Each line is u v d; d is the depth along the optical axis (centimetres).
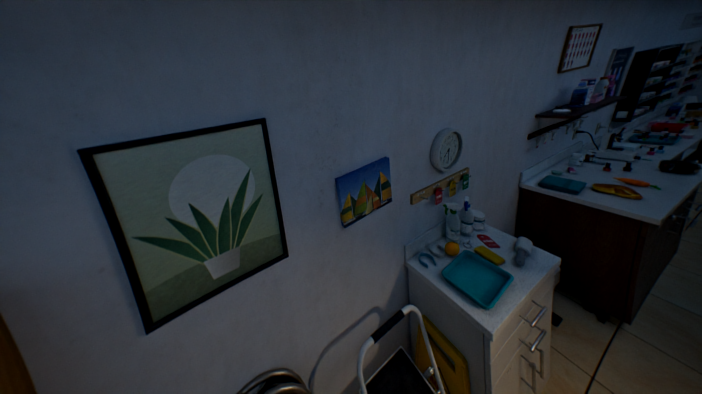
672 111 322.9
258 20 62.1
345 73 79.9
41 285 51.1
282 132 71.6
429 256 118.6
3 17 42.8
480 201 153.5
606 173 184.8
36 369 54.0
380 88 89.7
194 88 57.3
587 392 137.8
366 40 82.0
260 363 83.3
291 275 83.6
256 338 80.6
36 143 46.6
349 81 81.4
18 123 45.2
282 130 71.5
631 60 243.5
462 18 107.9
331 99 78.8
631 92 248.1
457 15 105.6
